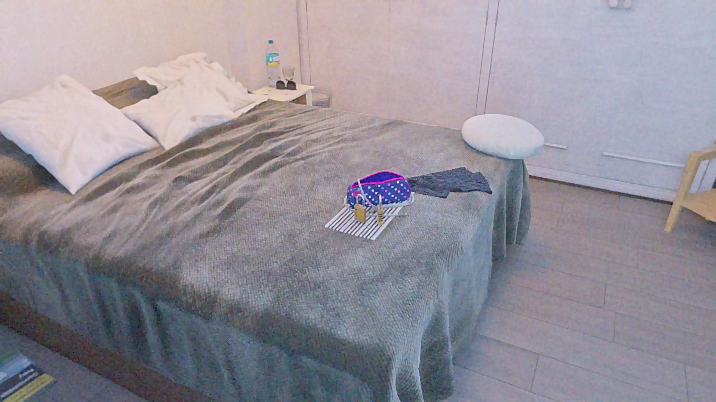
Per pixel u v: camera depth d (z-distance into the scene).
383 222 1.533
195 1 2.782
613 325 1.971
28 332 1.888
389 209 1.606
